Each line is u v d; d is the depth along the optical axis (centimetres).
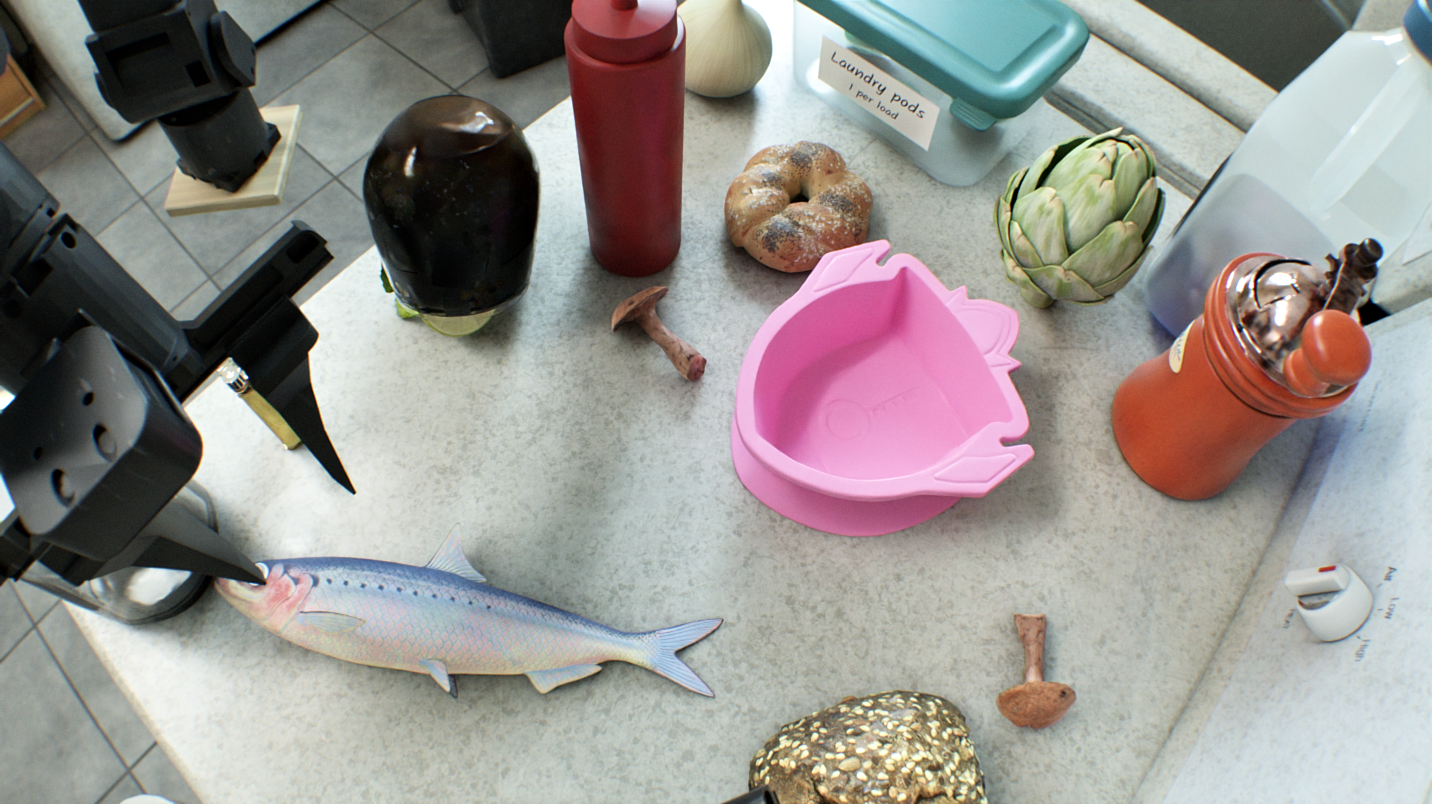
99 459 18.2
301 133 174.3
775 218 49.8
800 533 43.8
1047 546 44.0
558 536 43.2
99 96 157.9
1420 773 24.7
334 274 157.9
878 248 45.9
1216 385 38.4
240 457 44.1
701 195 53.4
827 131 56.5
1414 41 30.4
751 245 50.0
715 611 41.8
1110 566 43.6
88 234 24.0
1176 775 36.8
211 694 38.3
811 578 42.8
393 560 42.1
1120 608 42.5
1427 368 41.6
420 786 37.2
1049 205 41.6
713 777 38.2
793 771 35.6
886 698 38.1
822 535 43.8
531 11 169.9
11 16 174.2
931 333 46.2
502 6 164.4
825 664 40.8
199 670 38.7
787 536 43.7
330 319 48.3
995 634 41.7
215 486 43.3
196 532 30.5
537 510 43.7
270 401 27.9
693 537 43.5
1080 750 39.1
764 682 40.3
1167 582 43.2
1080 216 41.2
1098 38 63.4
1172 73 61.4
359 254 160.2
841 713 37.5
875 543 43.7
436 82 182.1
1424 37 29.8
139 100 41.0
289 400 29.2
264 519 42.6
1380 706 28.9
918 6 49.1
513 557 42.5
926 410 46.6
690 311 49.5
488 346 47.9
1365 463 41.3
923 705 37.5
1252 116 59.1
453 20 192.0
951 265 51.9
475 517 43.4
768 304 50.0
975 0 49.8
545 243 51.3
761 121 56.6
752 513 44.2
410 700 39.0
